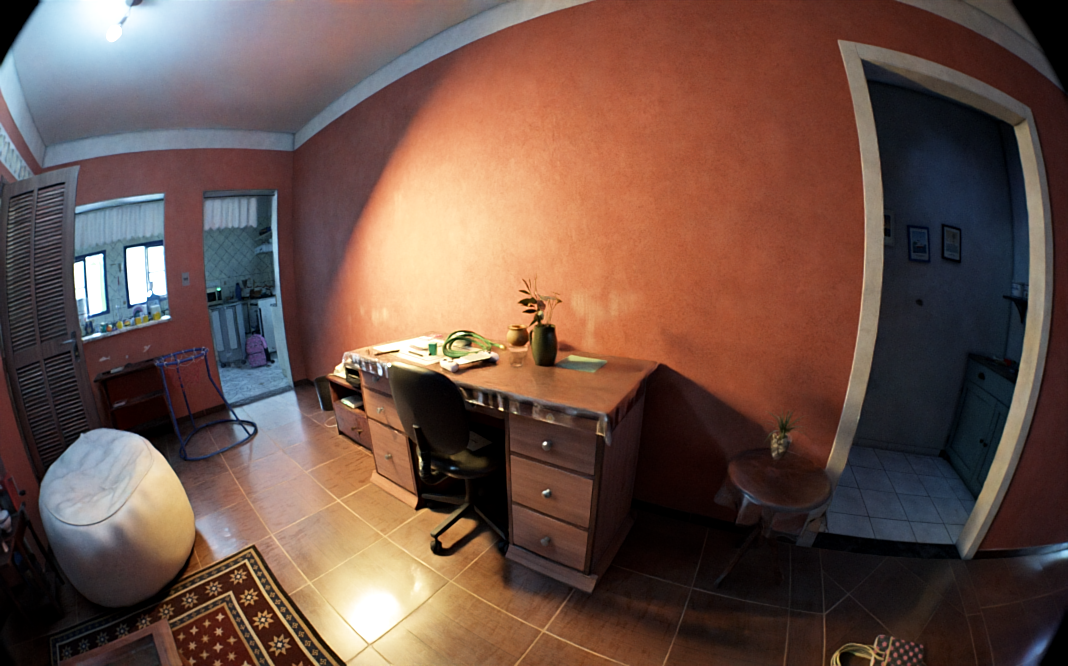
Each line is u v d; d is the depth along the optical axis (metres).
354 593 1.144
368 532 1.513
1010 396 0.734
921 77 0.527
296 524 1.486
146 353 2.035
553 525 1.260
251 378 3.719
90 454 0.823
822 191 0.972
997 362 0.953
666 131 1.247
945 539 0.841
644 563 1.335
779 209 1.089
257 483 1.761
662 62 1.157
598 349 1.648
